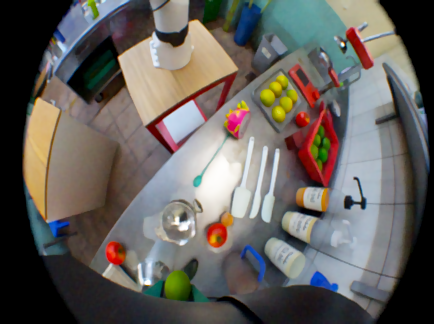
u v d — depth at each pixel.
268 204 0.420
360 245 0.181
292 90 0.498
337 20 0.545
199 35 0.435
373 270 0.097
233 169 0.407
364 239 0.179
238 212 0.381
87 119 0.852
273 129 0.474
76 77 0.532
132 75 0.337
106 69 0.765
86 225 0.735
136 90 0.340
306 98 0.561
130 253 0.277
